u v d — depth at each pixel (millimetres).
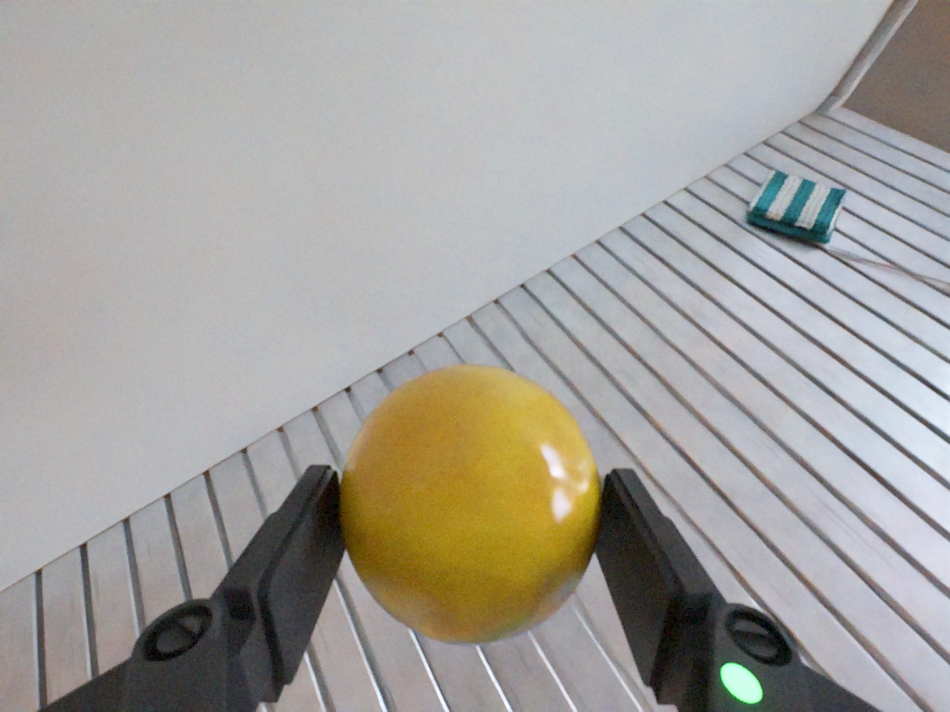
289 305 360
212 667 58
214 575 414
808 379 475
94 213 229
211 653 60
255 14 206
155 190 238
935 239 549
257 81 227
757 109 588
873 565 370
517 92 331
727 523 398
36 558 417
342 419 490
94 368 299
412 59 265
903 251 544
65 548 432
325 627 383
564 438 92
